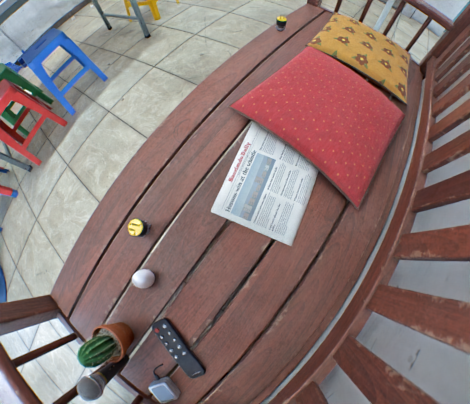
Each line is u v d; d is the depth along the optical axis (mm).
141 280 363
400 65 485
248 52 556
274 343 380
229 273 417
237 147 478
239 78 529
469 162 261
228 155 474
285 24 550
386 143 429
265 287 409
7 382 137
